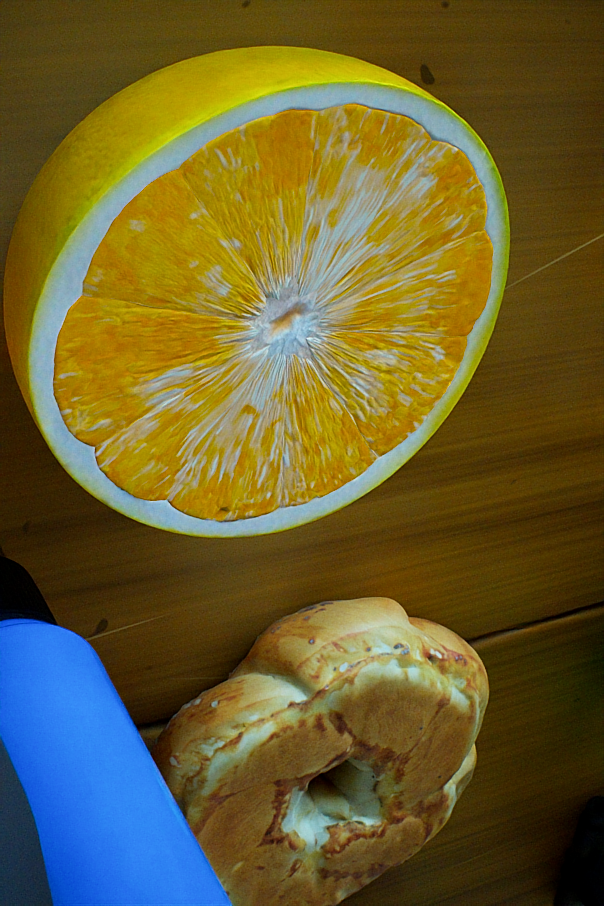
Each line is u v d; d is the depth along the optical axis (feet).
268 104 0.565
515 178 0.851
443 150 0.619
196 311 0.610
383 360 0.678
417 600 1.049
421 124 0.606
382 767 1.000
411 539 1.005
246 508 0.694
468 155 0.628
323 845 1.027
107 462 0.636
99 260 0.572
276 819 0.975
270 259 0.612
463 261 0.664
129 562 0.891
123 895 0.546
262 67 0.583
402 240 0.639
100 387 0.610
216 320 0.618
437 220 0.641
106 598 0.900
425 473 0.970
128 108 0.587
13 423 0.787
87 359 0.598
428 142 0.614
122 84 0.694
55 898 0.551
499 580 1.083
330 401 0.678
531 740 1.252
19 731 0.616
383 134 0.599
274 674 0.929
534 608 1.127
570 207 0.886
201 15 0.691
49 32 0.658
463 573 1.056
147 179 0.560
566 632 1.172
